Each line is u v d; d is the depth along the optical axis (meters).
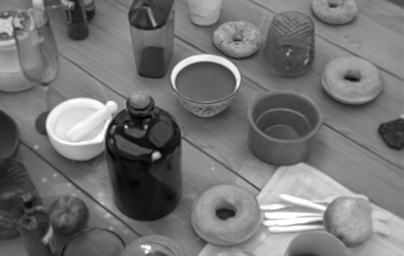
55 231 0.951
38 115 1.137
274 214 0.993
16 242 0.967
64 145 1.017
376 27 1.300
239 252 0.915
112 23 1.304
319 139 1.104
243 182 1.043
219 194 0.983
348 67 1.177
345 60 1.180
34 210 0.845
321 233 0.862
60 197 0.971
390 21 1.312
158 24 1.098
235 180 1.045
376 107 1.154
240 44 1.226
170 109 1.148
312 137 1.028
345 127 1.122
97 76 1.203
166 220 0.994
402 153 1.085
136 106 0.866
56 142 1.022
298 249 0.887
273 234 0.978
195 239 0.972
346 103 1.154
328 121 1.131
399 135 1.104
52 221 0.947
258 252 0.957
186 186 1.037
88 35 1.279
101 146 1.035
